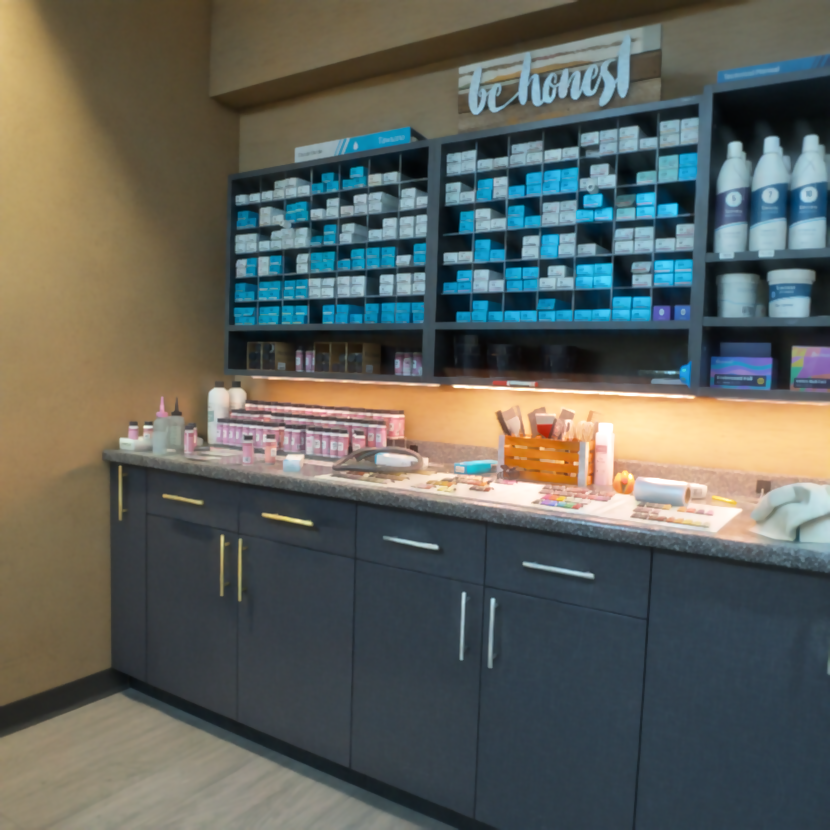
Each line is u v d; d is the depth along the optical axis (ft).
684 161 6.038
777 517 4.869
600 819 5.350
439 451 8.209
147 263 8.792
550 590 5.510
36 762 7.117
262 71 8.847
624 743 5.231
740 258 5.574
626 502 5.961
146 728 7.914
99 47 8.048
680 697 5.000
